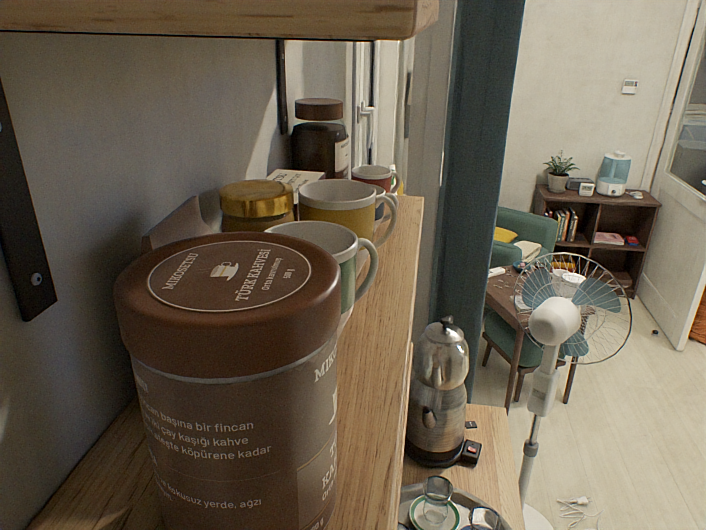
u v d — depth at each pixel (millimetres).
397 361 441
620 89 3588
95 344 348
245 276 246
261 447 236
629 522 2150
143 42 377
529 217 3643
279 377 225
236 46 550
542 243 3625
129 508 305
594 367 3108
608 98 3622
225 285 237
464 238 1286
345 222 525
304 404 241
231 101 548
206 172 500
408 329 487
